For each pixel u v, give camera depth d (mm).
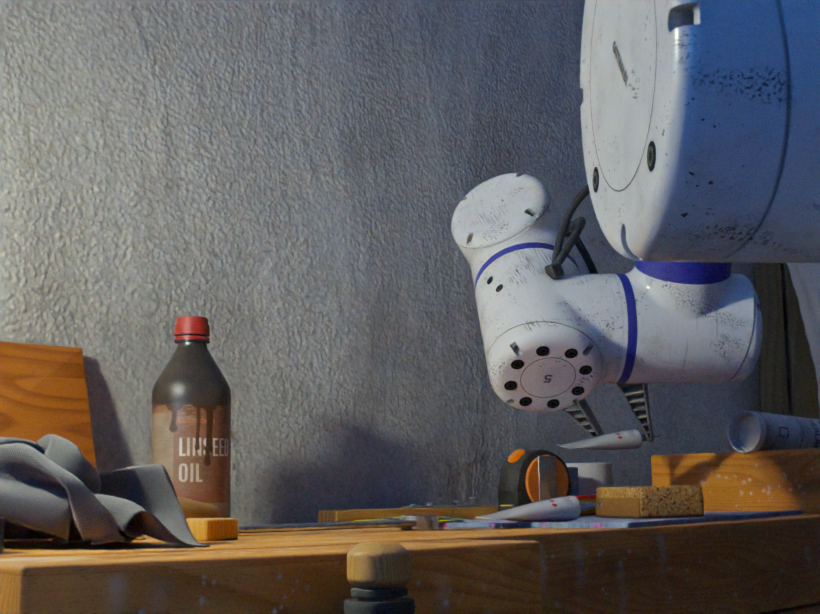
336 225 1527
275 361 1439
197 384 1196
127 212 1323
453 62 1709
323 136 1530
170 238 1355
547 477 1256
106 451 1273
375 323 1550
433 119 1668
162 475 814
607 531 1005
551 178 1830
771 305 2144
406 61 1646
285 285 1459
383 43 1622
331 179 1529
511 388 1115
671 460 1552
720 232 470
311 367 1472
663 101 448
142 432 1303
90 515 724
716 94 432
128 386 1300
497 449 1676
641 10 475
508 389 1116
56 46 1287
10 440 764
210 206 1396
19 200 1232
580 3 1935
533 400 1128
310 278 1487
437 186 1660
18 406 1177
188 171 1382
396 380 1565
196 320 1226
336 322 1504
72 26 1303
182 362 1210
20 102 1247
